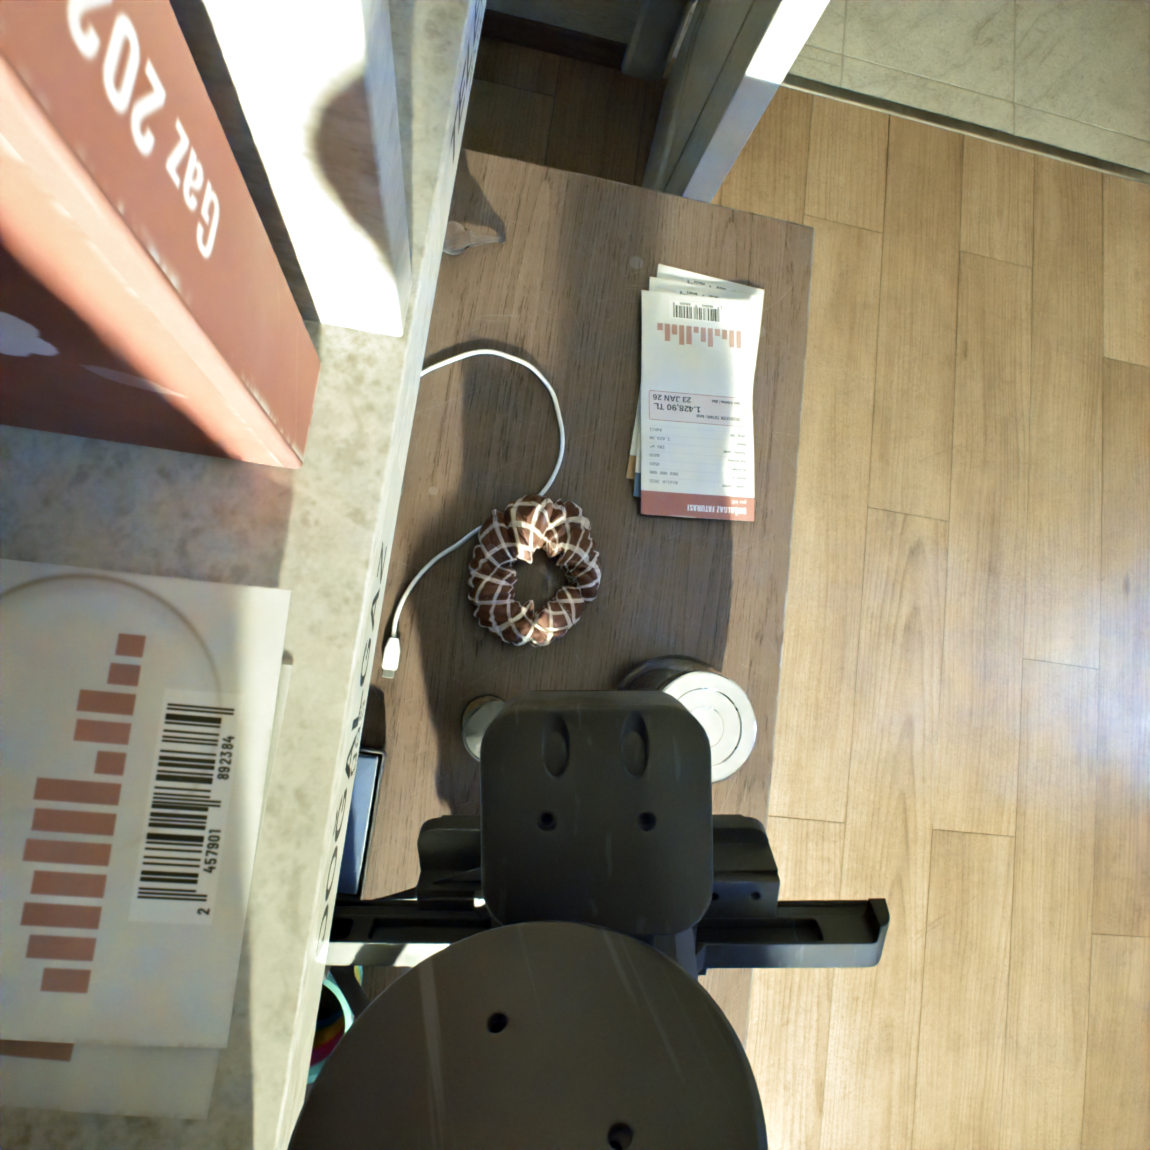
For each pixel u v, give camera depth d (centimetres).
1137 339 163.0
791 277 63.8
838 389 148.8
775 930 20.9
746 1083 8.7
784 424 61.7
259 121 10.7
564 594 54.1
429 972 11.0
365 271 14.7
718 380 60.6
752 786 57.2
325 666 16.5
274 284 12.6
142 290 8.6
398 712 53.7
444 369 57.6
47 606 15.3
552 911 14.0
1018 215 162.1
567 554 54.0
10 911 14.4
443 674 54.6
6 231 7.5
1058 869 142.7
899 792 139.4
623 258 61.4
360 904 21.8
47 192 6.7
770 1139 127.0
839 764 138.2
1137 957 143.0
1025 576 150.2
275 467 16.9
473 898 21.3
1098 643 150.9
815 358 148.9
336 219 13.0
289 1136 16.7
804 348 63.0
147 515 16.3
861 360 150.5
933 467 150.0
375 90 10.1
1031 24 170.5
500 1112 8.9
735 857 20.6
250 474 16.8
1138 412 160.3
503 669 55.3
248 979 15.4
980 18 168.1
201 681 15.6
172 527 16.3
